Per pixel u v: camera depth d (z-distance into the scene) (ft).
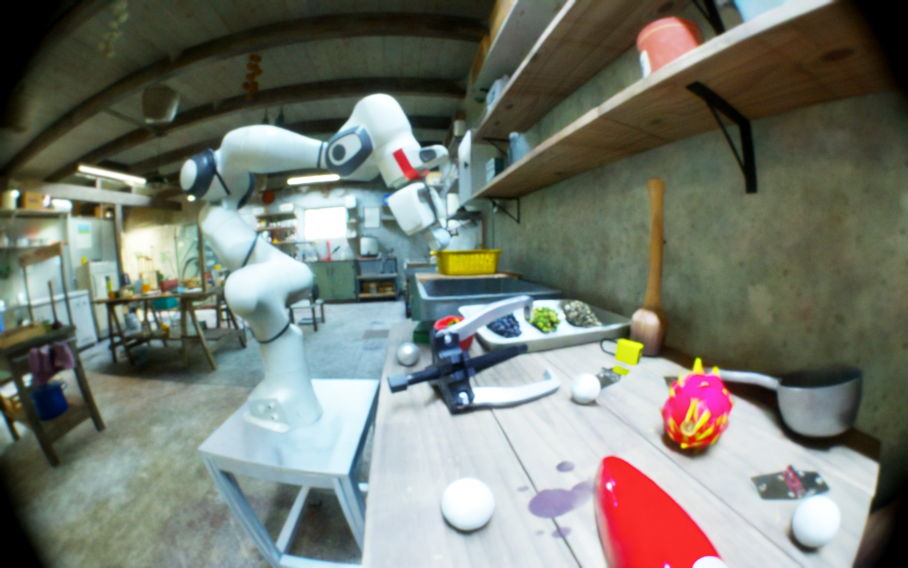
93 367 4.387
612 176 2.225
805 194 0.651
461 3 3.963
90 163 4.268
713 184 1.236
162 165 7.521
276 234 16.309
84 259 5.850
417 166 1.442
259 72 4.060
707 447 0.680
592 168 2.438
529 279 4.276
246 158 1.428
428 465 0.815
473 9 4.154
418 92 7.097
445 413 1.133
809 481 0.314
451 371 1.045
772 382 0.709
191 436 3.397
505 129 3.773
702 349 1.417
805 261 0.706
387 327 11.265
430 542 0.522
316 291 10.872
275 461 1.353
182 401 4.376
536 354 1.761
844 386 0.334
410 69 6.524
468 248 8.277
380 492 0.684
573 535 0.507
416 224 1.362
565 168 2.537
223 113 5.817
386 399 1.239
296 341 1.782
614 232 2.308
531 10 2.064
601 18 1.300
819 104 0.420
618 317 2.138
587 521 0.541
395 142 1.401
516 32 2.485
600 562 0.411
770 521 0.298
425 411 1.147
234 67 4.510
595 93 2.188
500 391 1.164
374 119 1.343
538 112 3.127
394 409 1.156
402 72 6.646
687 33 0.739
